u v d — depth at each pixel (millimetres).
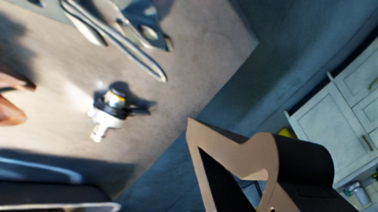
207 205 83
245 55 297
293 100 1878
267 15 1167
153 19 236
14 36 240
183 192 2399
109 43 244
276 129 2166
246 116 1760
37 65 253
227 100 1507
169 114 323
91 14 214
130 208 2187
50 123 295
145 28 234
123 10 229
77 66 254
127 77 267
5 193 345
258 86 1531
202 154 88
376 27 1642
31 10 227
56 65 253
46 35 239
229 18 257
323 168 57
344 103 1689
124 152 354
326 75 1796
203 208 3136
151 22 236
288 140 52
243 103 1609
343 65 1747
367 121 1621
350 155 1695
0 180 356
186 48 261
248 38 281
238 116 1712
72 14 224
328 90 1739
